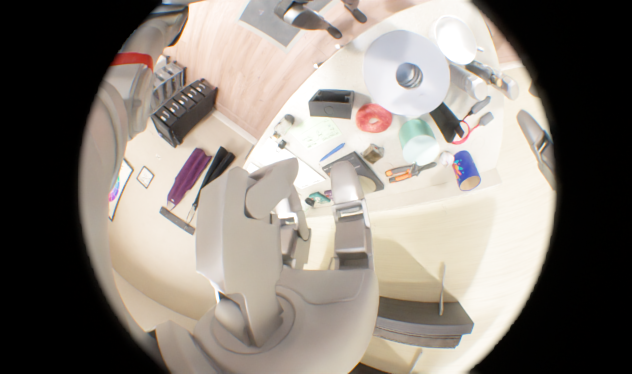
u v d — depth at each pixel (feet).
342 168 0.320
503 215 0.425
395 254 1.370
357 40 0.494
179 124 2.677
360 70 0.681
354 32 1.667
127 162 1.454
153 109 2.258
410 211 1.519
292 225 0.382
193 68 2.573
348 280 0.168
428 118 0.765
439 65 0.277
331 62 0.684
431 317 0.372
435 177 1.237
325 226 2.633
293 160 0.239
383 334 0.437
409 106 0.547
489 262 0.393
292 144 1.549
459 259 0.722
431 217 1.243
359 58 0.606
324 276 0.195
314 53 2.395
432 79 0.359
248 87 3.596
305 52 2.400
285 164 0.205
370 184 1.604
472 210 0.820
